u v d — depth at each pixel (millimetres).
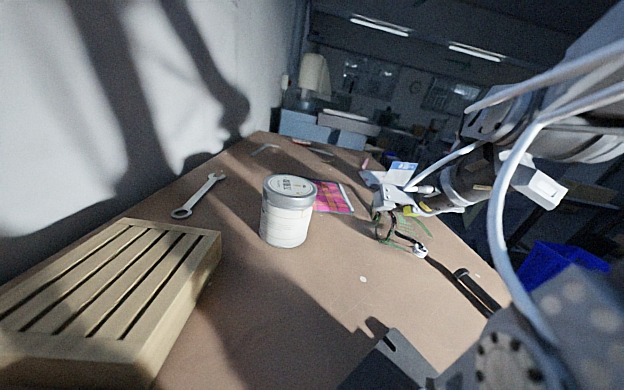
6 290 186
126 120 312
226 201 399
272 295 236
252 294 232
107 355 125
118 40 278
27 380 135
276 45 1308
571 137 142
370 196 577
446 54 5493
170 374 158
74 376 133
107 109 280
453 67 5645
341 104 2822
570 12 3098
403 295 276
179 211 338
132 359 126
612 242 2126
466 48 3817
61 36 216
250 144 820
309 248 324
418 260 353
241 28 694
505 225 1269
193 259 203
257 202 420
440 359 210
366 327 225
